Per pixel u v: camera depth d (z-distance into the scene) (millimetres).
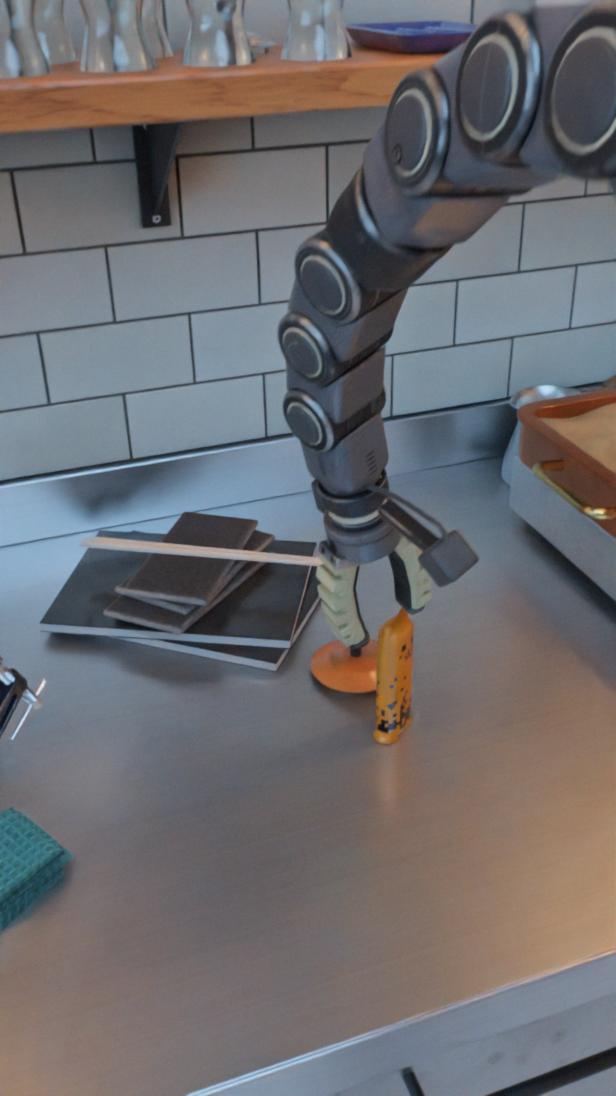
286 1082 565
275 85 736
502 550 1029
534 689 835
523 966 609
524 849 688
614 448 970
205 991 599
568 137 319
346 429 597
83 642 906
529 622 918
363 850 690
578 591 961
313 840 699
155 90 710
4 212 907
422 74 395
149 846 697
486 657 874
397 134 410
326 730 797
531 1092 698
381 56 794
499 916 641
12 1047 570
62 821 719
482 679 848
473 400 1175
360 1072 586
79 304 969
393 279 481
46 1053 567
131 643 903
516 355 1165
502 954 616
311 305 524
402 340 1105
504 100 347
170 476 1081
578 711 810
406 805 725
